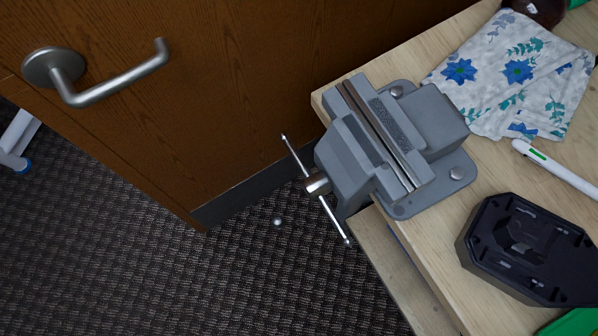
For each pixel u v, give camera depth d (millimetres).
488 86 578
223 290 1414
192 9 578
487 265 487
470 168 560
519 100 577
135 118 711
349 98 477
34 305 1433
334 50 884
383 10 859
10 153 1492
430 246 545
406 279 1162
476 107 573
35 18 474
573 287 477
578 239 499
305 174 530
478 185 567
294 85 917
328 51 874
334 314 1375
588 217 549
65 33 507
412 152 454
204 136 890
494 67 586
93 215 1516
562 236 504
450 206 560
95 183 1553
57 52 514
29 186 1561
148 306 1411
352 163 465
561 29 632
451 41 636
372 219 1216
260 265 1433
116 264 1459
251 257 1443
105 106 647
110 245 1480
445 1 980
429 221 555
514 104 576
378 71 627
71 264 1467
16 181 1570
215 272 1433
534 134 575
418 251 544
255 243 1457
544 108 575
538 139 583
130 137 750
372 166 451
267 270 1427
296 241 1452
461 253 522
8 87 531
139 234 1487
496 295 525
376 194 556
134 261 1459
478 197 562
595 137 580
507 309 519
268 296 1401
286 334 1363
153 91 677
